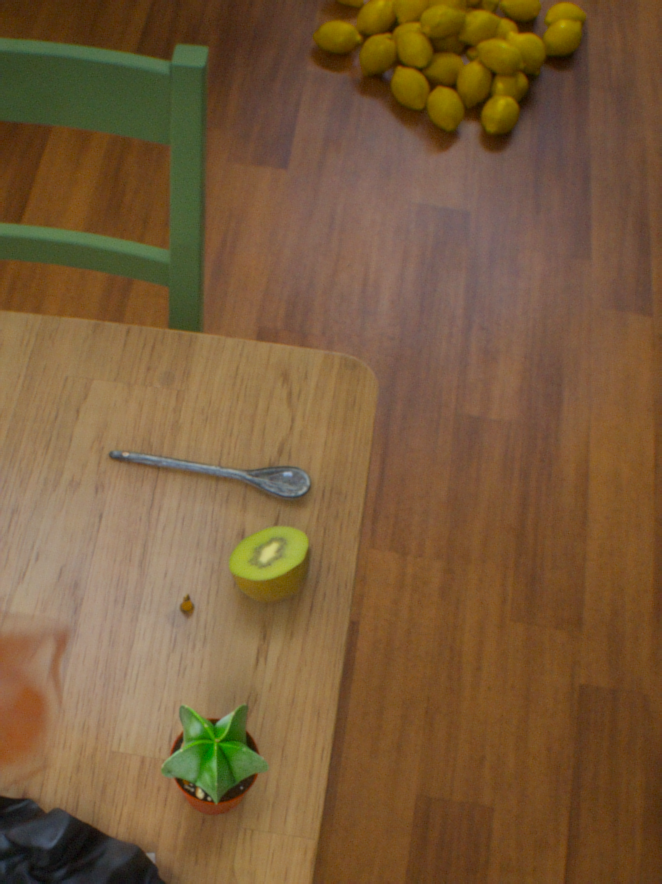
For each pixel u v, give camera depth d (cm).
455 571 170.1
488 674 164.9
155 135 100.8
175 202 105.5
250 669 85.1
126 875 78.1
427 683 164.5
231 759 74.5
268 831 81.3
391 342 183.2
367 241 190.1
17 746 83.3
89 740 83.5
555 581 169.5
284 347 94.2
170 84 94.7
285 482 89.6
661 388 180.7
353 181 194.7
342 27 200.2
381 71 200.5
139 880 78.8
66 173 195.7
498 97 194.8
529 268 188.5
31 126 199.7
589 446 177.0
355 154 196.9
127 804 82.0
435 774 160.2
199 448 91.1
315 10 210.2
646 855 156.2
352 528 88.7
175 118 97.5
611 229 191.7
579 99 202.5
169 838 81.2
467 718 162.8
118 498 89.7
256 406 92.3
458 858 156.4
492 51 193.1
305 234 190.6
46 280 187.8
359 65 204.8
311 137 198.2
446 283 187.3
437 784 159.8
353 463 90.6
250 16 209.5
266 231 190.8
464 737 161.9
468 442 177.2
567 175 195.8
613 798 158.9
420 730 162.3
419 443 177.1
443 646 166.3
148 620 86.4
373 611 168.1
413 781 159.9
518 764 160.6
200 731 74.5
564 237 190.9
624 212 193.1
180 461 89.8
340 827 158.0
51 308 185.8
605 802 158.7
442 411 179.0
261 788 82.3
